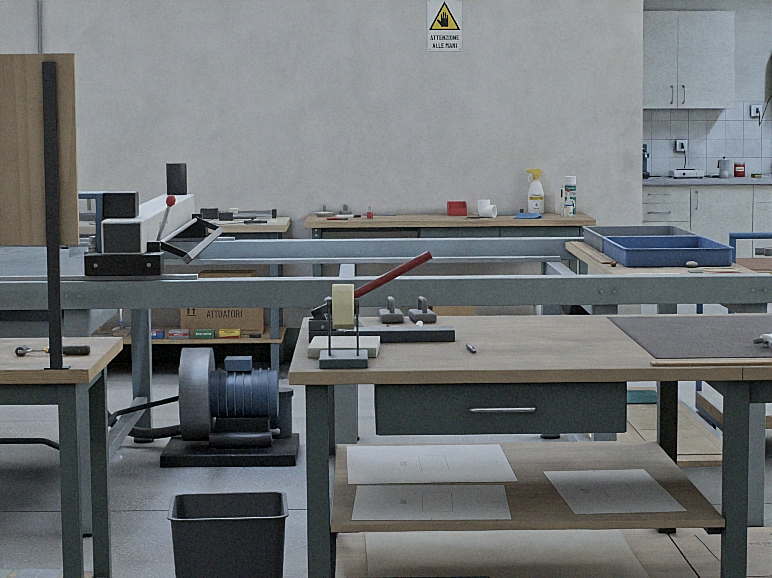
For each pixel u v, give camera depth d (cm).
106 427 476.0
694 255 645.7
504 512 398.3
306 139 1009.2
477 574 438.0
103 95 1004.4
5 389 426.0
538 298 594.8
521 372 382.8
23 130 416.6
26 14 998.9
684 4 1402.6
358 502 409.5
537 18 1004.8
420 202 1014.1
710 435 659.5
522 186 1014.3
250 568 453.6
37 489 680.1
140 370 771.0
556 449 472.1
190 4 1000.2
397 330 427.9
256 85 1005.6
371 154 1010.8
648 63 1373.7
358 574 440.5
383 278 429.3
